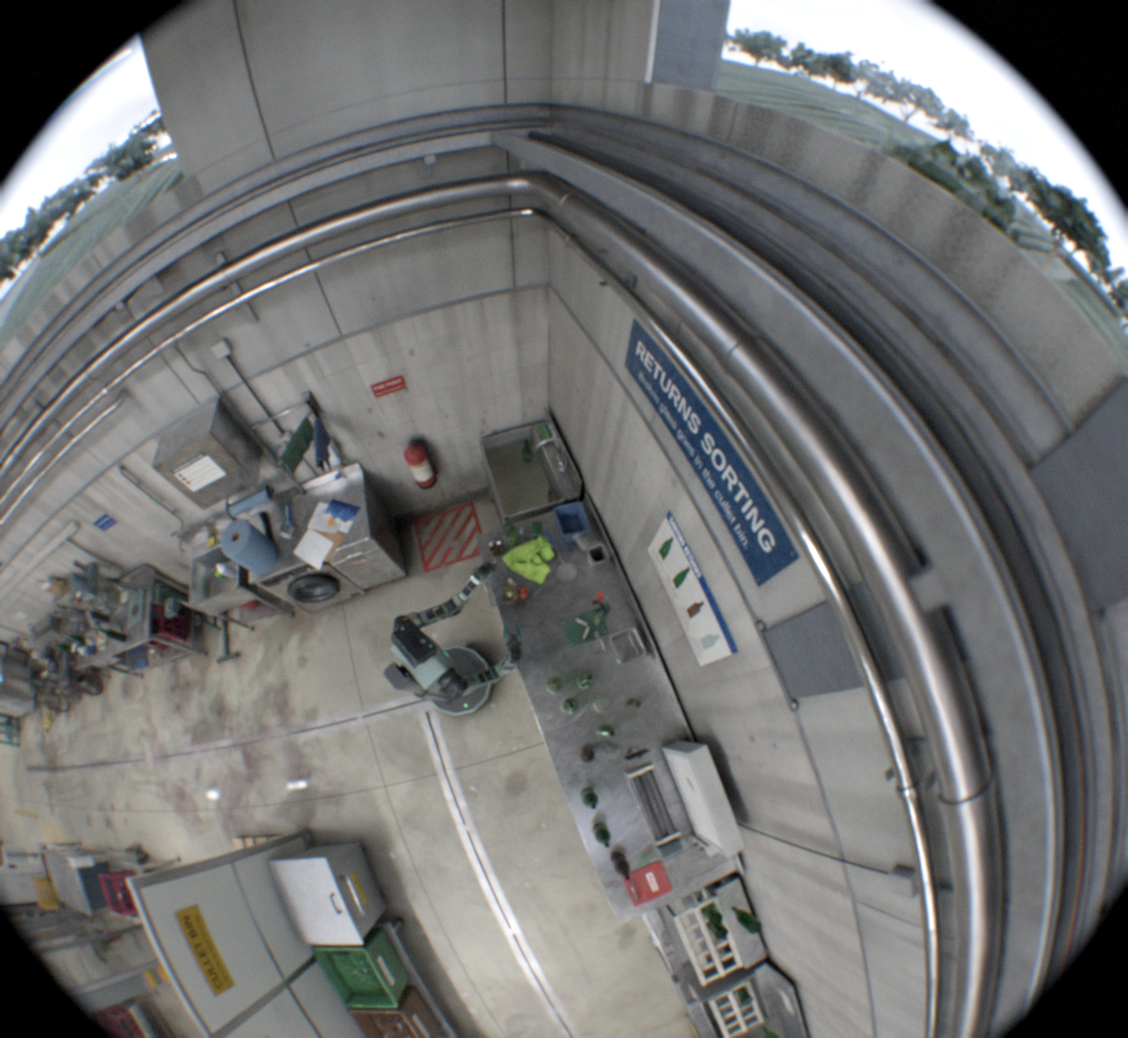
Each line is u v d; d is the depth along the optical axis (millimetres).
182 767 2376
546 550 2467
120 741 2317
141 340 980
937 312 335
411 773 2647
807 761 999
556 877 2334
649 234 950
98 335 836
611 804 1873
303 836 2231
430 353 2095
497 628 3160
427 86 756
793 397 611
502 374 2459
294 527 2506
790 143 385
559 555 2451
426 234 1343
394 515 3415
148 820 2008
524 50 693
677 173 648
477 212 1409
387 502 3209
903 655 474
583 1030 1610
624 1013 1699
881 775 672
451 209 1350
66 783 1786
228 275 1024
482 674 2061
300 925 1470
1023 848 112
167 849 1923
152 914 601
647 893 1627
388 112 809
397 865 2304
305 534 2481
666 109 569
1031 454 241
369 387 2125
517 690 2959
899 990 362
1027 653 200
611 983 1869
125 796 2045
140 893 622
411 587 3284
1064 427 194
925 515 263
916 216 276
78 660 2132
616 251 916
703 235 399
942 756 381
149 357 1081
